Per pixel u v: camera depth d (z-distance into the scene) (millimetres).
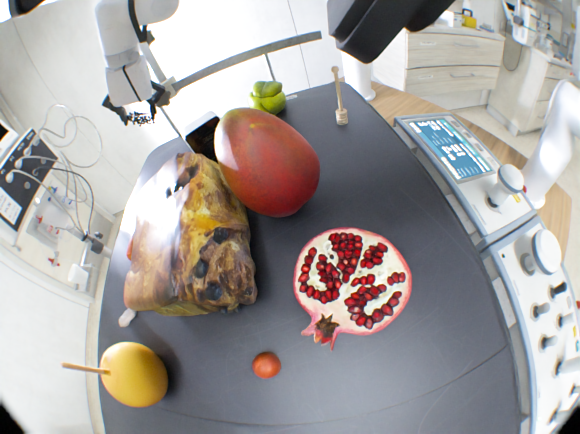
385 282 145
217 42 940
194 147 319
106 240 1692
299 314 195
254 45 999
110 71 250
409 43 727
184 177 208
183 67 1006
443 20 673
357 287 149
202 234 162
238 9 812
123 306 242
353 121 356
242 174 190
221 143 196
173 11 230
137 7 179
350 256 165
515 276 180
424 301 167
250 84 1193
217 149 204
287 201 202
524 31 445
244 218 236
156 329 212
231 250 180
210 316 212
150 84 339
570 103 107
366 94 661
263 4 812
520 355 117
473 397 87
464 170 312
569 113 118
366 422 111
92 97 923
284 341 181
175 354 188
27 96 597
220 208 199
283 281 220
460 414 81
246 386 157
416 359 136
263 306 208
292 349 174
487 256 224
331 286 154
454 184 294
